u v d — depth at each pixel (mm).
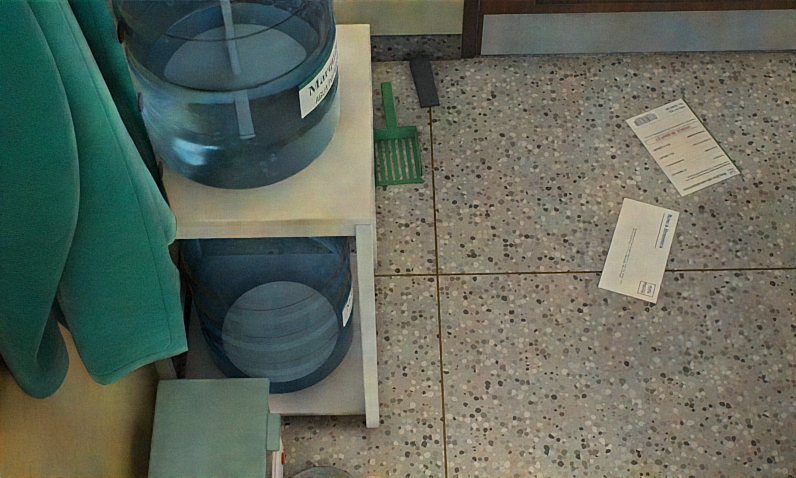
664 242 2329
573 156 2449
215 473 1707
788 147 2456
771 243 2326
